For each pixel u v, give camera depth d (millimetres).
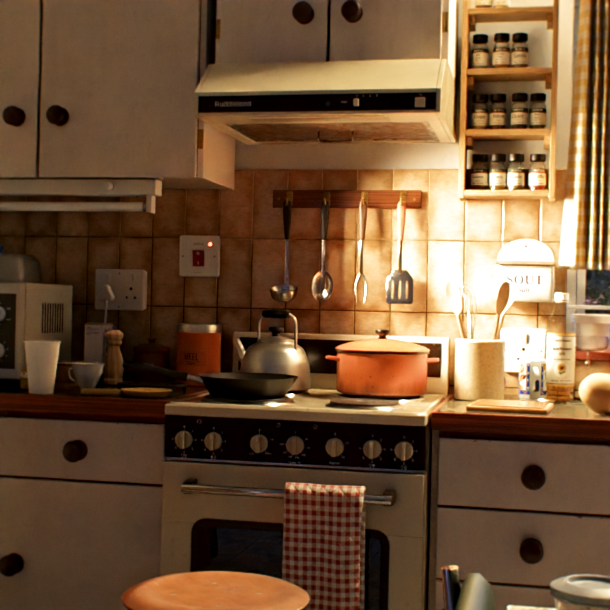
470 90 3006
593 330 2953
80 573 2638
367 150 3081
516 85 2996
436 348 2956
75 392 2720
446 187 3027
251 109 2655
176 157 2854
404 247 3051
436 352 2955
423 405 2630
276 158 3136
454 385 2796
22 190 2981
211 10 2895
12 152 2950
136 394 2605
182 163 2850
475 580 1200
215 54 2852
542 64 2982
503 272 2889
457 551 2452
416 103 2566
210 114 2679
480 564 2441
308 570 2376
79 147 2910
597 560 2389
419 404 2654
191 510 2506
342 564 2350
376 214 3067
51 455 2655
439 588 2460
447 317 3025
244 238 3148
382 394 2719
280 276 3124
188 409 2512
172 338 3190
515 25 2997
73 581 2642
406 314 3049
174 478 2514
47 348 2654
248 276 3144
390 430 2424
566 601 1228
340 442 2435
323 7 2774
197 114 2685
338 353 2808
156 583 2109
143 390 2699
